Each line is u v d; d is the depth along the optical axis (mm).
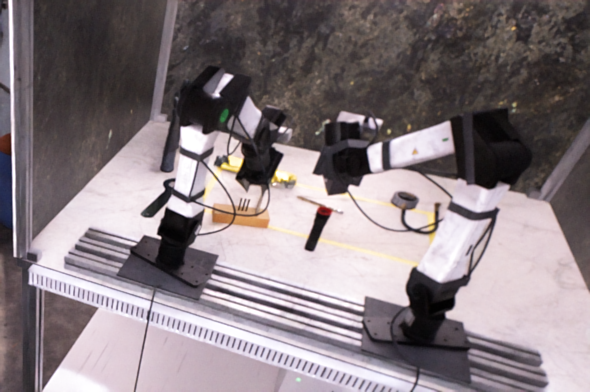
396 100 1771
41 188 1402
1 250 2998
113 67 1602
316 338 1157
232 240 1490
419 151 1029
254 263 1408
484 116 952
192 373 2016
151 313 1261
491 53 1602
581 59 1526
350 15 1697
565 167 1660
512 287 1366
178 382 1979
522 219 1635
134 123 1967
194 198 1174
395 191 1748
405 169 1873
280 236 1514
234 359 2080
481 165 912
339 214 1621
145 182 1736
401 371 1113
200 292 1231
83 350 2089
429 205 1683
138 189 1698
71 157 1522
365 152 1126
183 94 1075
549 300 1329
